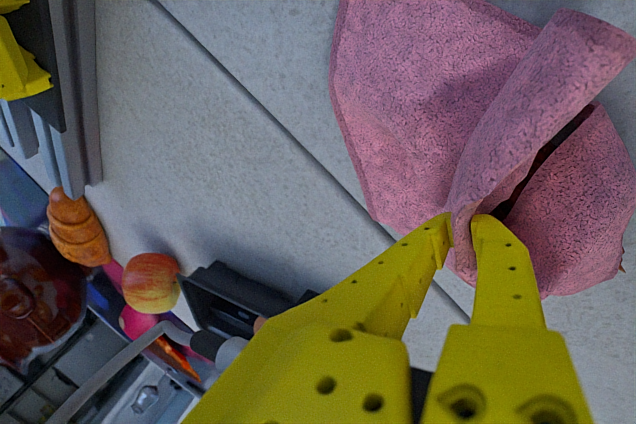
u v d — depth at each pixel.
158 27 0.206
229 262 0.338
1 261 0.444
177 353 0.606
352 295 0.087
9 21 0.194
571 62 0.079
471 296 0.227
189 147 0.261
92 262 0.441
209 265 0.361
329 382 0.053
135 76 0.241
